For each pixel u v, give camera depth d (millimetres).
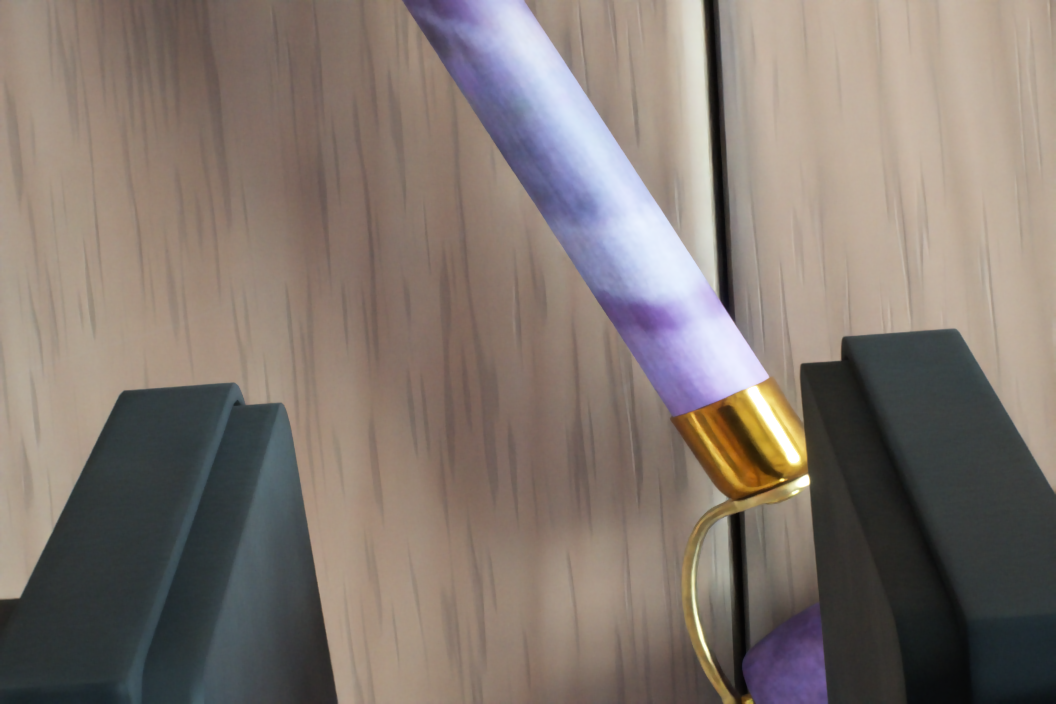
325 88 261
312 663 126
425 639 265
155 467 114
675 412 248
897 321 256
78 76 264
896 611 95
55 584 101
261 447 119
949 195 254
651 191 258
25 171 266
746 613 262
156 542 105
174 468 114
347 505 264
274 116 262
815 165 255
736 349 246
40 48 264
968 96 253
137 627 96
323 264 262
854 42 254
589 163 245
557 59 247
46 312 267
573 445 261
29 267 266
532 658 263
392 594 265
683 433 248
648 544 261
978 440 109
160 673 95
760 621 260
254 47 261
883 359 121
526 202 259
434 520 263
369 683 266
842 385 122
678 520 260
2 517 269
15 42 265
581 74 257
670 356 245
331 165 261
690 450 259
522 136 245
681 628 261
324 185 262
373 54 260
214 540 108
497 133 247
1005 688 92
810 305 257
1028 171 253
